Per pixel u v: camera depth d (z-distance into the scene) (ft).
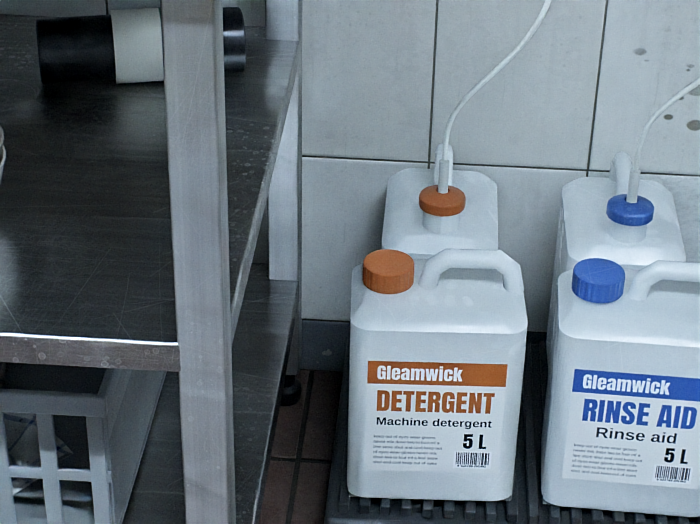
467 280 5.559
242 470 5.386
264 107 5.380
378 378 5.474
